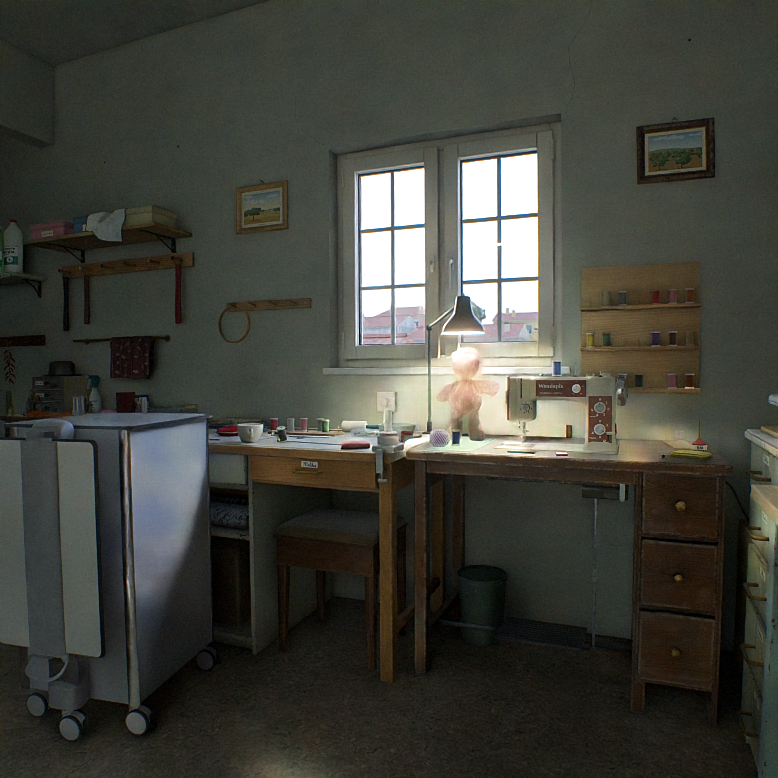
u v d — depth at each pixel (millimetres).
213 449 2107
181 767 1488
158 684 1713
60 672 1529
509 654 2105
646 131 2118
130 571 1599
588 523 2253
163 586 1747
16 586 1568
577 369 2251
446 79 2403
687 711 1718
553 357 2356
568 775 1454
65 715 1590
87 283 3113
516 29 2290
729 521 2070
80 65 3168
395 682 1920
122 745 1574
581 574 2268
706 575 1622
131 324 3076
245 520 2148
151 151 2992
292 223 2694
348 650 2146
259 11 2727
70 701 1581
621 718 1695
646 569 1681
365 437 2302
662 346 2086
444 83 2406
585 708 1752
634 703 1719
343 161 2647
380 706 1780
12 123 3020
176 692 1851
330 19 2590
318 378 2669
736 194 2027
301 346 2697
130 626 1604
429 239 2509
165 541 1760
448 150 2464
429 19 2420
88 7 2709
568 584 2288
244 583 2212
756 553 1450
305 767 1496
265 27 2717
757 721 1350
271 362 2759
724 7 2015
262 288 2765
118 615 1617
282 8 2680
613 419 1855
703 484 1619
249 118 2764
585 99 2204
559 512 2293
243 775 1462
